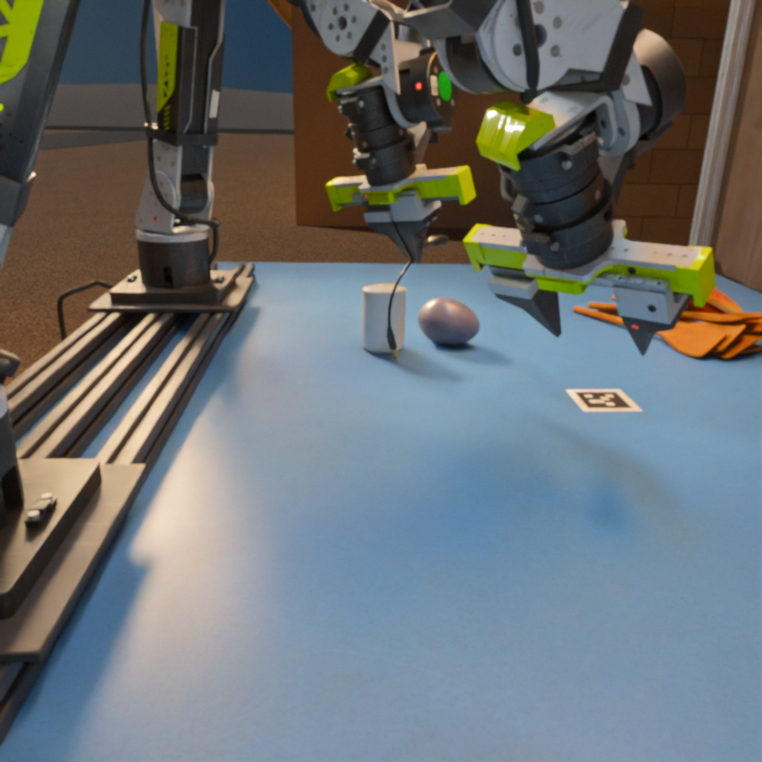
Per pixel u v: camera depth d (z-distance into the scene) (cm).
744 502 53.2
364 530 48.5
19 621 33.8
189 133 86.4
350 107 69.6
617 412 69.3
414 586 42.8
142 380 74.9
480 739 32.3
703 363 84.2
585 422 66.8
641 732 32.8
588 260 48.2
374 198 75.5
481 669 36.4
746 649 38.2
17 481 40.1
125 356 72.8
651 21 403.5
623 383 77.1
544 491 54.1
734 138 129.5
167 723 32.8
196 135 86.7
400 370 79.6
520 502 52.5
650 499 53.3
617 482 55.7
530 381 77.1
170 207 88.2
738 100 128.1
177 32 79.9
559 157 42.2
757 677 36.3
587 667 36.7
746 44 124.8
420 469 57.1
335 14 68.0
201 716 33.2
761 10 121.6
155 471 55.9
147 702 33.9
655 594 42.5
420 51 67.1
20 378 66.2
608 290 120.1
